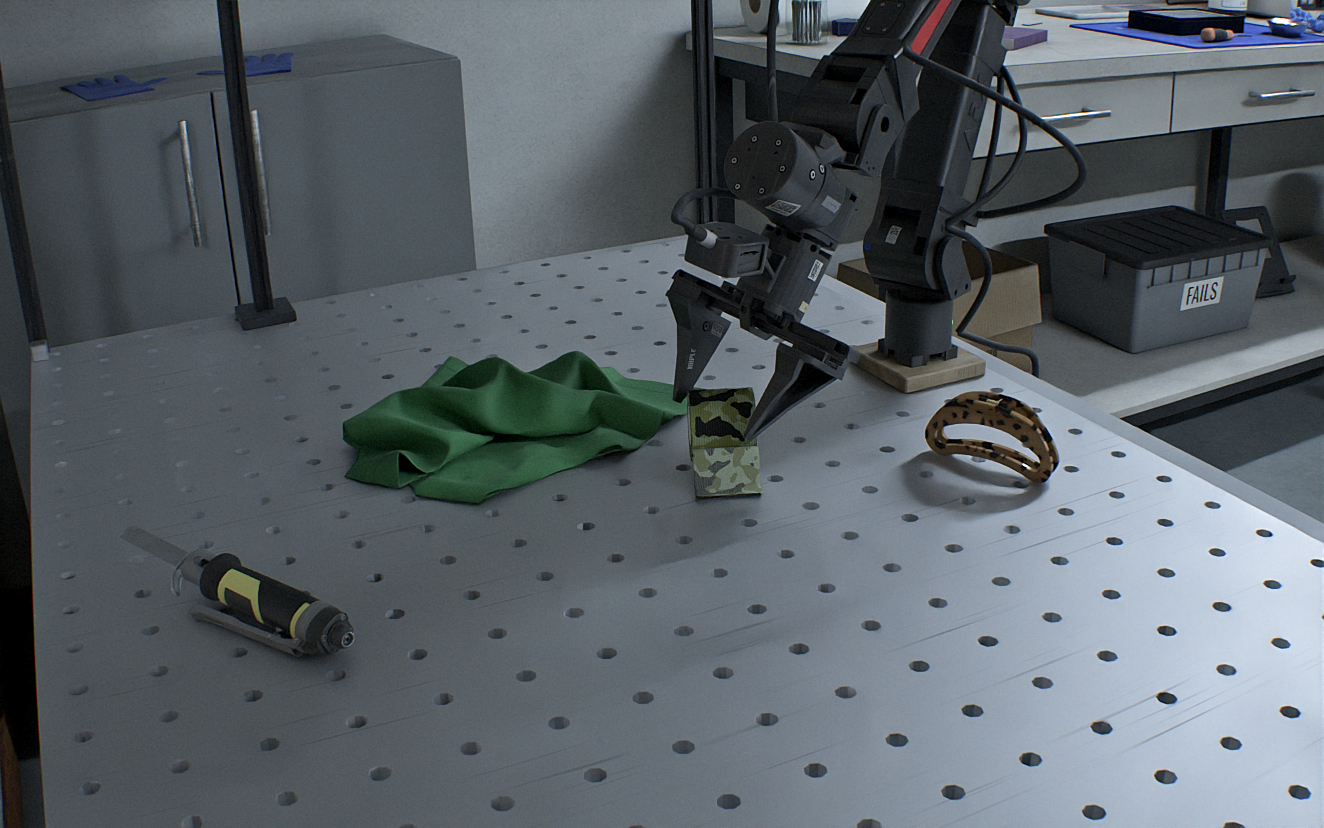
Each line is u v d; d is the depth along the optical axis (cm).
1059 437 102.4
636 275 146.5
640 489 96.9
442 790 65.2
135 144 158.8
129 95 163.9
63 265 159.4
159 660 76.6
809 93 97.8
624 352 123.8
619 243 244.1
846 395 112.1
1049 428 104.1
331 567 87.2
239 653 78.2
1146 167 301.0
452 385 107.9
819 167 92.6
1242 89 218.4
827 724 69.4
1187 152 306.1
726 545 88.5
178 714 71.6
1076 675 72.1
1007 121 195.8
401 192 177.5
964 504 92.5
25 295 127.0
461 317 135.2
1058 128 201.0
